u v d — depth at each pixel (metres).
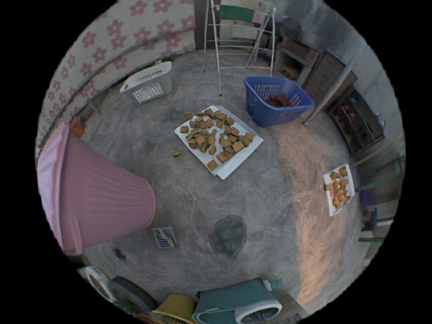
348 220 0.468
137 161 0.681
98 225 0.144
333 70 0.500
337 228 0.464
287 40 0.729
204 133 0.705
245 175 0.672
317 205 0.579
